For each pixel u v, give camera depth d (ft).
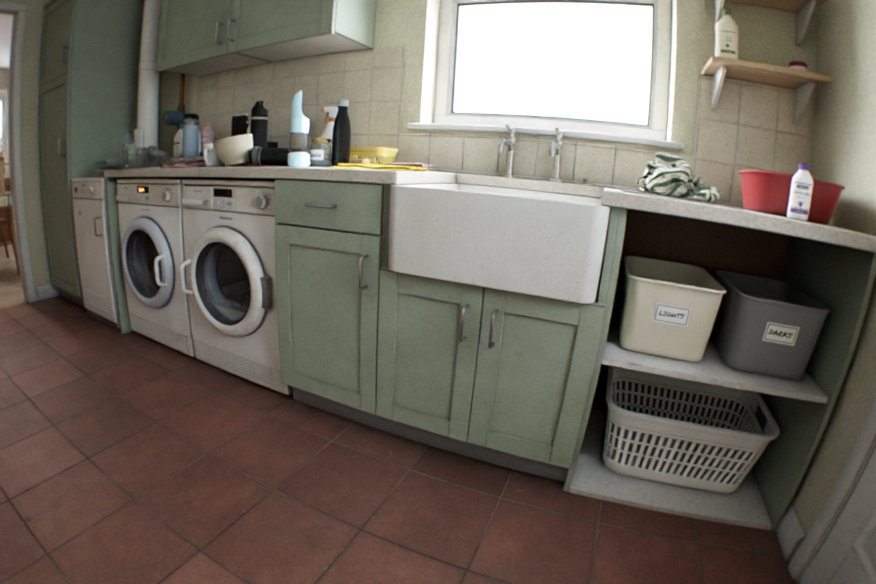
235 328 5.380
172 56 6.241
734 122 4.150
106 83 7.098
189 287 5.875
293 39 5.166
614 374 4.916
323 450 4.508
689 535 3.268
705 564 2.906
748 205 3.461
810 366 3.241
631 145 4.765
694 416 4.626
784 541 2.891
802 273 3.721
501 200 3.502
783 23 3.588
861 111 2.697
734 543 3.078
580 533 3.433
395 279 4.198
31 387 4.731
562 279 3.444
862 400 2.405
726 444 3.507
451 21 5.709
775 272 4.241
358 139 6.245
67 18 6.110
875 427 2.124
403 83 5.767
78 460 3.639
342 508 3.678
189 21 5.926
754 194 3.276
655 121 4.934
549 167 5.229
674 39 4.319
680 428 3.673
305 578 2.865
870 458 2.121
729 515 3.374
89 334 6.676
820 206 2.861
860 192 2.776
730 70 3.767
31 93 6.936
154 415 4.701
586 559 3.130
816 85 3.356
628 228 4.925
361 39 5.503
